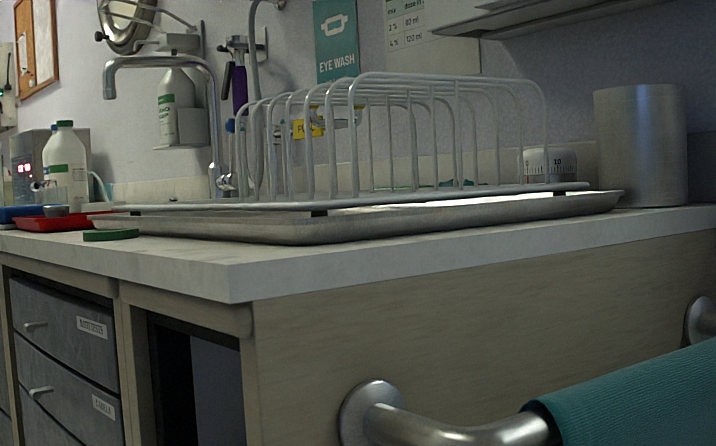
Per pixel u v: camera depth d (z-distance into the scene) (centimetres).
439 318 46.9
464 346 48.2
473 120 69.7
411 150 61.9
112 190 212.7
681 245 62.6
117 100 208.7
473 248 48.5
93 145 229.8
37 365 83.5
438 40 101.1
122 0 148.8
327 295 42.1
